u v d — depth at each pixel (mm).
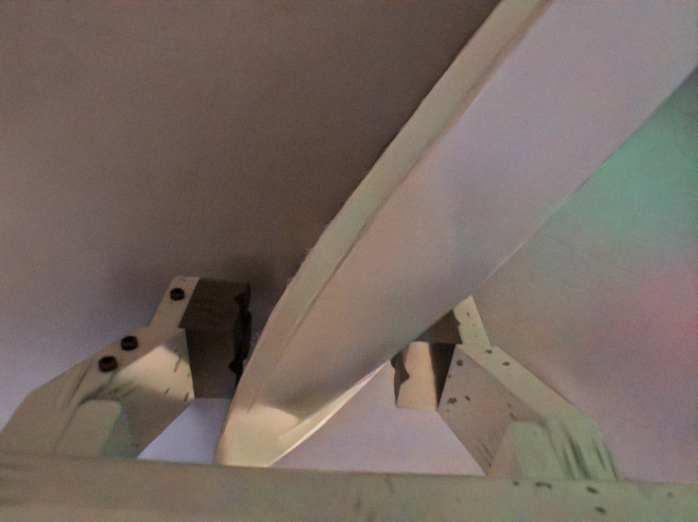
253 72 108
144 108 107
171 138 108
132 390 74
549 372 117
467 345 83
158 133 108
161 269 111
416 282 57
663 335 118
